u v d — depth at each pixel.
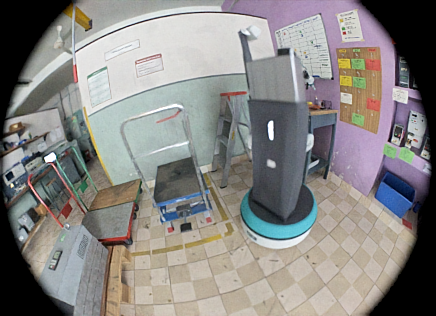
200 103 1.540
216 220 1.180
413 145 0.316
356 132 0.812
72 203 1.571
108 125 1.296
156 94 1.352
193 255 0.891
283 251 0.785
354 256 0.489
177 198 1.086
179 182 1.280
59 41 0.643
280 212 0.761
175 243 1.000
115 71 1.065
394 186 0.574
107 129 1.310
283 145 0.592
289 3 0.712
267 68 0.496
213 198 1.442
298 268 0.629
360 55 0.450
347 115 0.850
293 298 0.456
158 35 1.033
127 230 0.916
